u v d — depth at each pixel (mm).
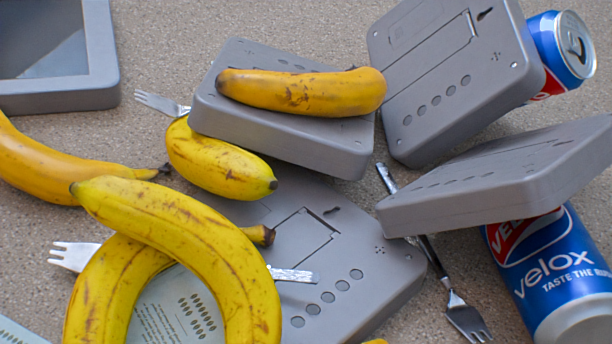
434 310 567
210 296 522
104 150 647
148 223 485
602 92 770
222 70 629
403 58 690
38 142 646
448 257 603
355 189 644
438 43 666
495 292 584
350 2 837
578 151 517
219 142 575
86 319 478
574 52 636
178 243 487
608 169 692
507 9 626
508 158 563
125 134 663
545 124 727
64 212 597
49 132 656
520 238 552
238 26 787
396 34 708
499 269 572
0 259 561
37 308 536
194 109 577
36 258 565
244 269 487
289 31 789
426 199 534
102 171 591
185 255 488
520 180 487
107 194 485
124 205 484
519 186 488
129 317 495
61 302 541
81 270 549
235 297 483
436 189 546
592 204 659
